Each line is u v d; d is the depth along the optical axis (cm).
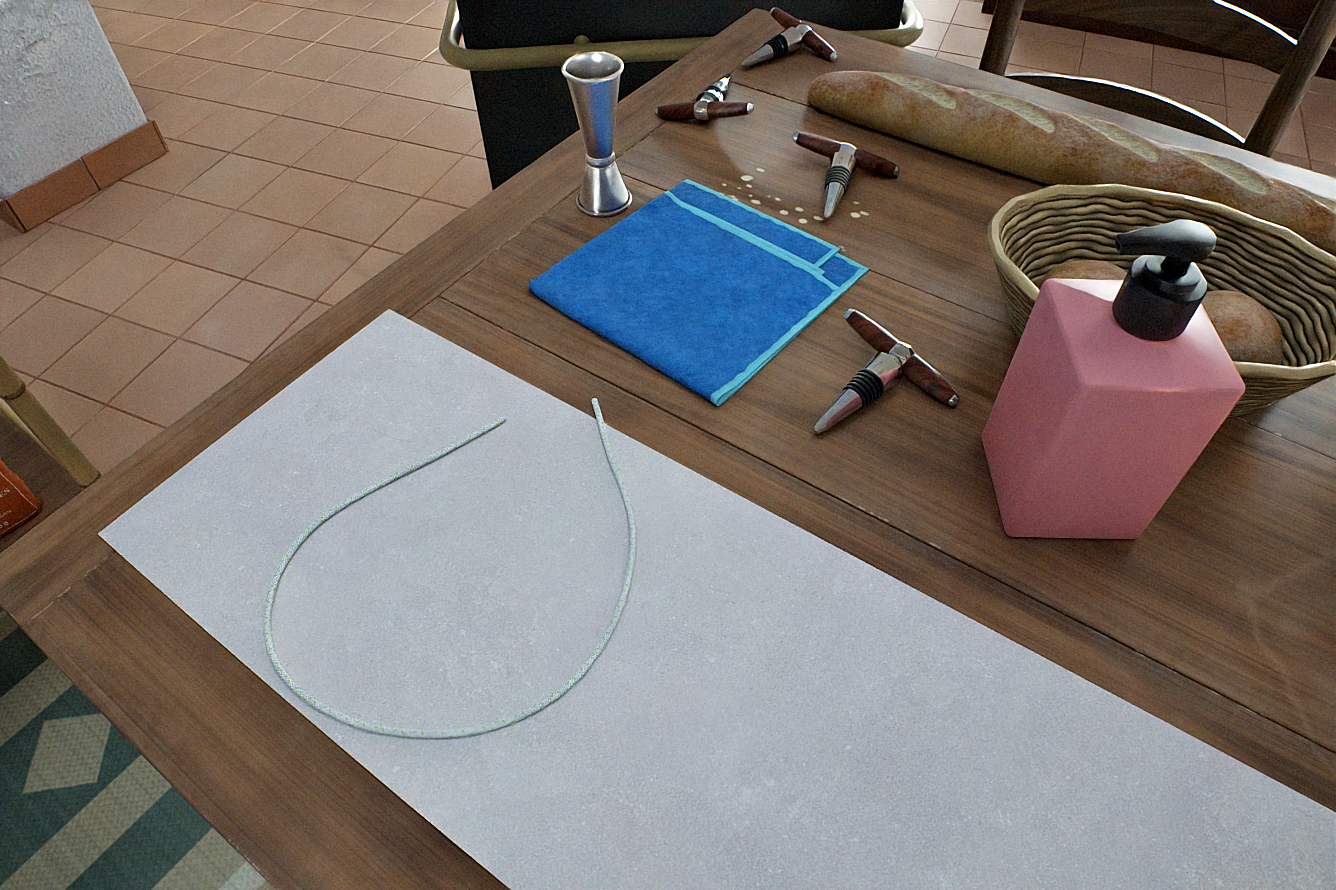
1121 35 248.1
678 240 63.8
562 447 51.9
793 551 46.8
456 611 44.8
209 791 39.0
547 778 39.1
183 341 169.4
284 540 47.9
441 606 45.0
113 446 151.7
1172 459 41.2
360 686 42.1
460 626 44.2
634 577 46.0
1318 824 36.7
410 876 36.6
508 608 44.9
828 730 40.3
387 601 45.2
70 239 193.2
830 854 36.7
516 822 37.8
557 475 50.5
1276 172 70.5
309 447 52.3
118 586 46.2
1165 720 40.3
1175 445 40.4
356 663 42.9
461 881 36.4
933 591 45.2
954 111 69.8
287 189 203.7
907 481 50.0
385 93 233.6
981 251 63.8
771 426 52.9
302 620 44.6
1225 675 41.7
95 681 42.6
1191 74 234.5
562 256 64.2
